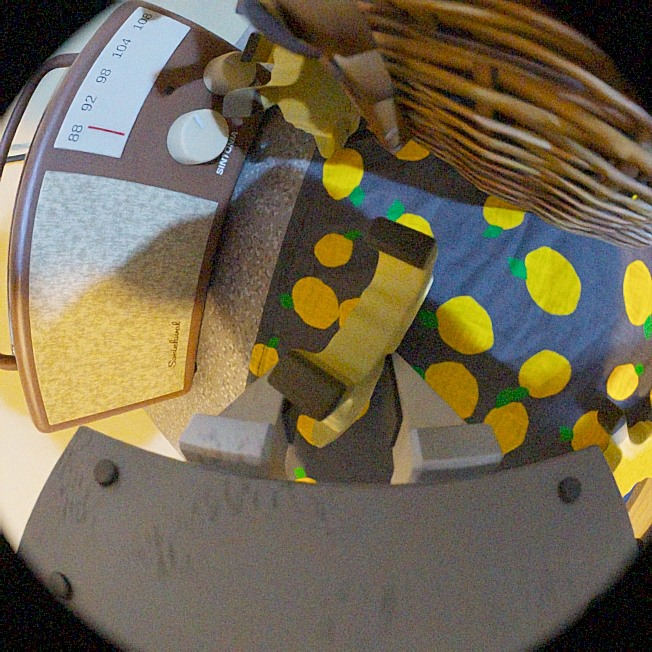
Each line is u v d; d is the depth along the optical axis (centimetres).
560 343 8.2
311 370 6.5
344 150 11.9
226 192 14.2
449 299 10.4
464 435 5.3
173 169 10.6
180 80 7.8
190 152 9.6
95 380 10.8
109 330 11.0
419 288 8.4
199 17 10.6
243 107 6.7
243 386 16.6
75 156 5.9
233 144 12.8
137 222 10.3
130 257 10.7
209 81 8.7
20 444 11.7
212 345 17.8
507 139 7.8
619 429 5.4
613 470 5.4
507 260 9.1
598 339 7.2
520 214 8.5
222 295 16.8
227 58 7.7
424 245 6.6
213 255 15.7
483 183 6.1
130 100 6.5
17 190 6.0
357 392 8.1
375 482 12.7
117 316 11.2
